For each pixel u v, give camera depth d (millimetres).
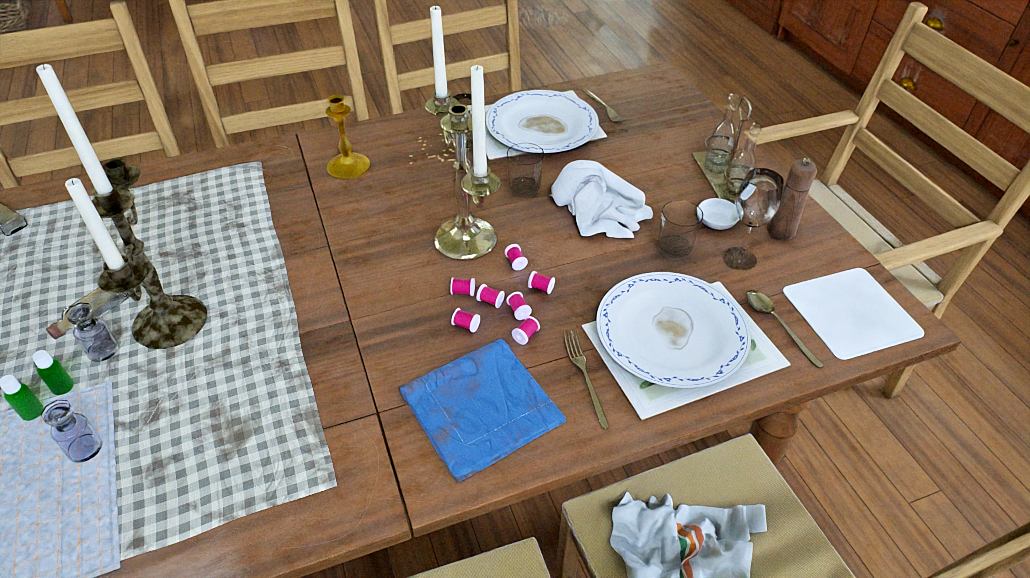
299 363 1225
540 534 1812
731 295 1348
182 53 3502
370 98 3232
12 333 1266
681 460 1443
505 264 1400
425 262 1402
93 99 1805
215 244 1432
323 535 1014
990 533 1825
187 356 1234
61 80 3316
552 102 1773
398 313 1309
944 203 1753
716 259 1416
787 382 1208
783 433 1497
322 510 1041
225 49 3533
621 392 1191
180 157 1635
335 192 1551
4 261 1393
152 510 1037
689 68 3444
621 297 1309
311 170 1605
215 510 1037
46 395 1175
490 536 1808
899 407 2091
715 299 1306
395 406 1167
